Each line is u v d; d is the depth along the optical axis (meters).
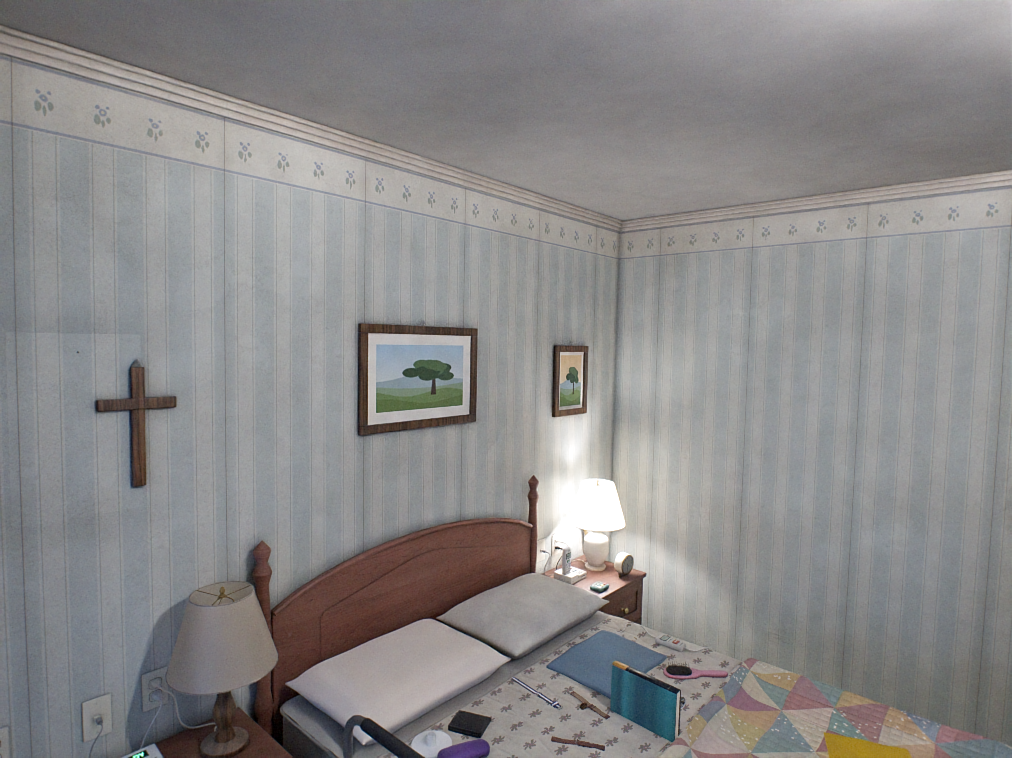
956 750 1.750
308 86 1.724
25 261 1.482
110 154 1.607
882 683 2.732
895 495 2.680
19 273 1.474
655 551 3.484
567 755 1.738
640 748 1.773
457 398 2.624
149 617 1.741
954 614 2.545
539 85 1.692
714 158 2.314
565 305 3.205
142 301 1.686
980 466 2.474
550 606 2.472
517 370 2.935
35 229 1.493
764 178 2.571
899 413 2.661
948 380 2.538
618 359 3.610
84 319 1.583
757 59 1.506
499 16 1.334
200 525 1.839
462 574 2.633
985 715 2.480
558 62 1.550
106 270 1.615
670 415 3.397
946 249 2.528
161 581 1.761
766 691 2.051
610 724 1.886
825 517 2.876
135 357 1.680
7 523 1.481
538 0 1.268
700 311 3.261
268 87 1.734
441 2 1.282
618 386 3.616
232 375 1.890
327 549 2.183
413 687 1.888
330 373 2.155
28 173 1.476
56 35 1.439
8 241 1.454
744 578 3.144
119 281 1.640
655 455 3.466
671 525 3.413
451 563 2.579
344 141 2.117
